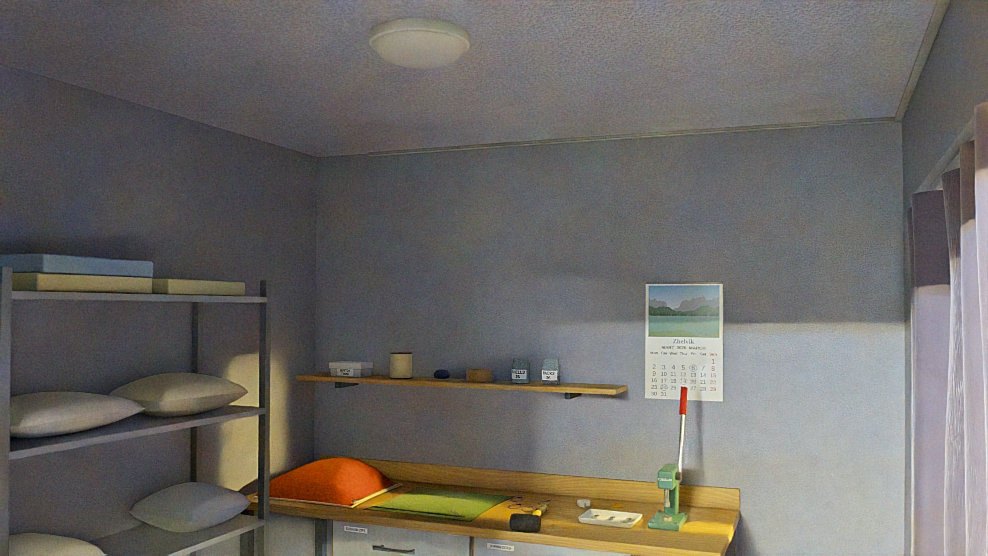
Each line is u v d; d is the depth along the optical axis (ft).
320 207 12.845
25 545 7.228
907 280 9.438
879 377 9.904
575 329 11.303
